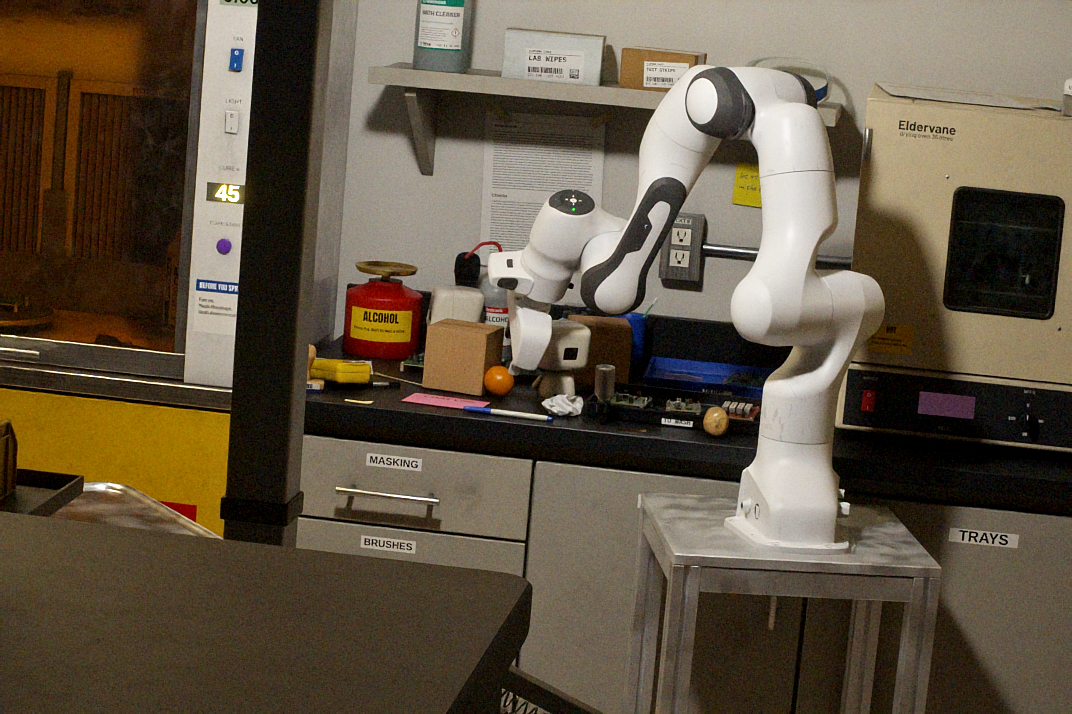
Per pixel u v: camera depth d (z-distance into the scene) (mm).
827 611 4424
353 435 4509
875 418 4458
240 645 1266
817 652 4437
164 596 1337
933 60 4894
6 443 2654
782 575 3967
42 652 1226
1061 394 4408
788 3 4915
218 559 1415
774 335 4020
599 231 4396
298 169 2394
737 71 4126
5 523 1449
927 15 4883
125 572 1374
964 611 4392
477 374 4601
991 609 4385
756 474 4104
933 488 4388
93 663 1217
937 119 4367
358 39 5036
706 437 4424
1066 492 4313
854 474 4357
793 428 4074
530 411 4517
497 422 4425
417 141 4945
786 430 4077
